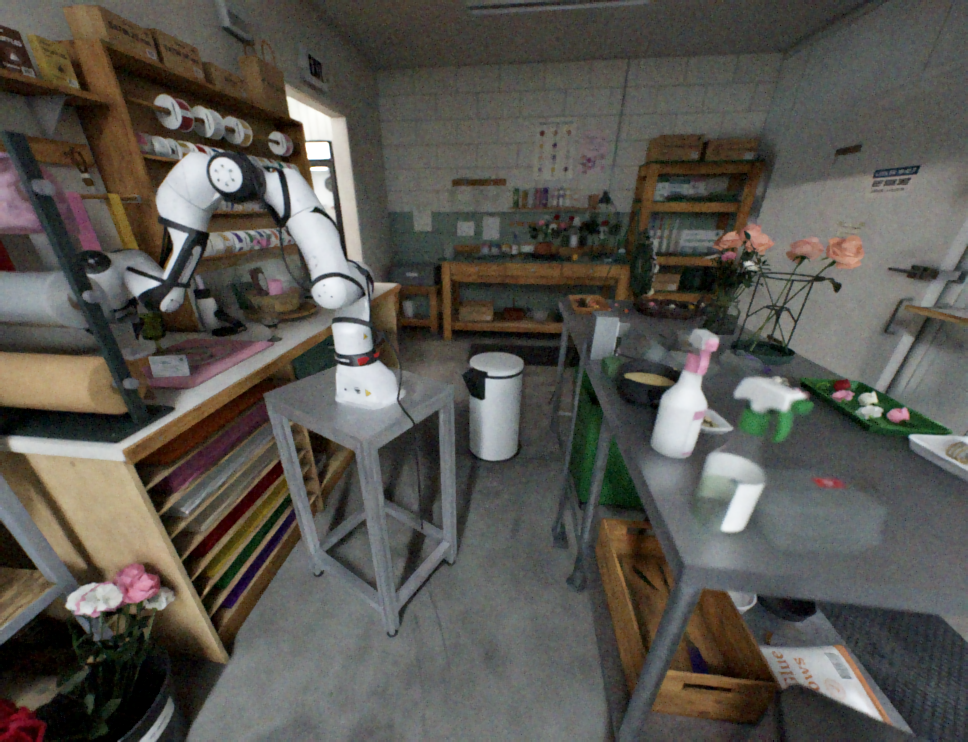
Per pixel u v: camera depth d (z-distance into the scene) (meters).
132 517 0.935
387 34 3.071
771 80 3.479
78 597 0.923
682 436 0.721
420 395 1.137
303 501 1.341
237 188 0.842
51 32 1.204
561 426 2.555
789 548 0.547
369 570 1.529
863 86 2.589
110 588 0.903
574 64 3.606
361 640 1.279
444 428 1.247
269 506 1.429
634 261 2.422
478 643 1.270
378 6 2.652
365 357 1.069
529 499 1.907
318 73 2.685
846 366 2.491
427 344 4.132
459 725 1.068
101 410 0.821
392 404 1.083
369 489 0.985
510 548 1.629
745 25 2.918
